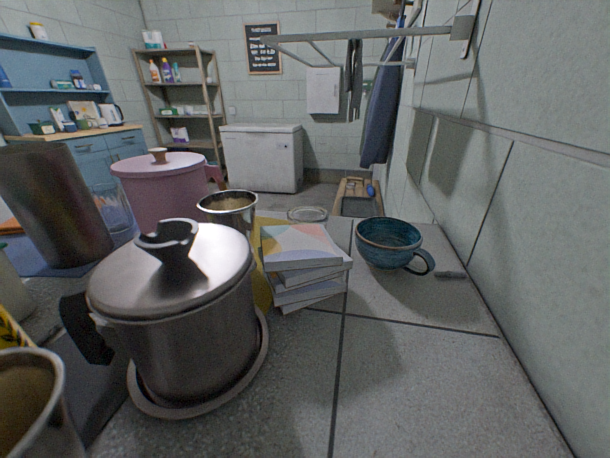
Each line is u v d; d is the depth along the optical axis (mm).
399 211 1129
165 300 179
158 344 192
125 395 250
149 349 195
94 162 2323
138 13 3054
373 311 346
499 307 332
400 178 1181
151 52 3040
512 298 307
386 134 1579
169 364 205
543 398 252
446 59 650
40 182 368
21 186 359
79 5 2439
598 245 207
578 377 214
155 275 204
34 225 388
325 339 306
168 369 208
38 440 125
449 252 473
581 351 214
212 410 239
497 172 364
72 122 2150
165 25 3122
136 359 210
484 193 396
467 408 239
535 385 263
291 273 315
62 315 218
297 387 256
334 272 344
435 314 340
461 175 489
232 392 241
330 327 322
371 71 2925
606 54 215
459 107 532
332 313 343
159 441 218
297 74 3090
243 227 368
